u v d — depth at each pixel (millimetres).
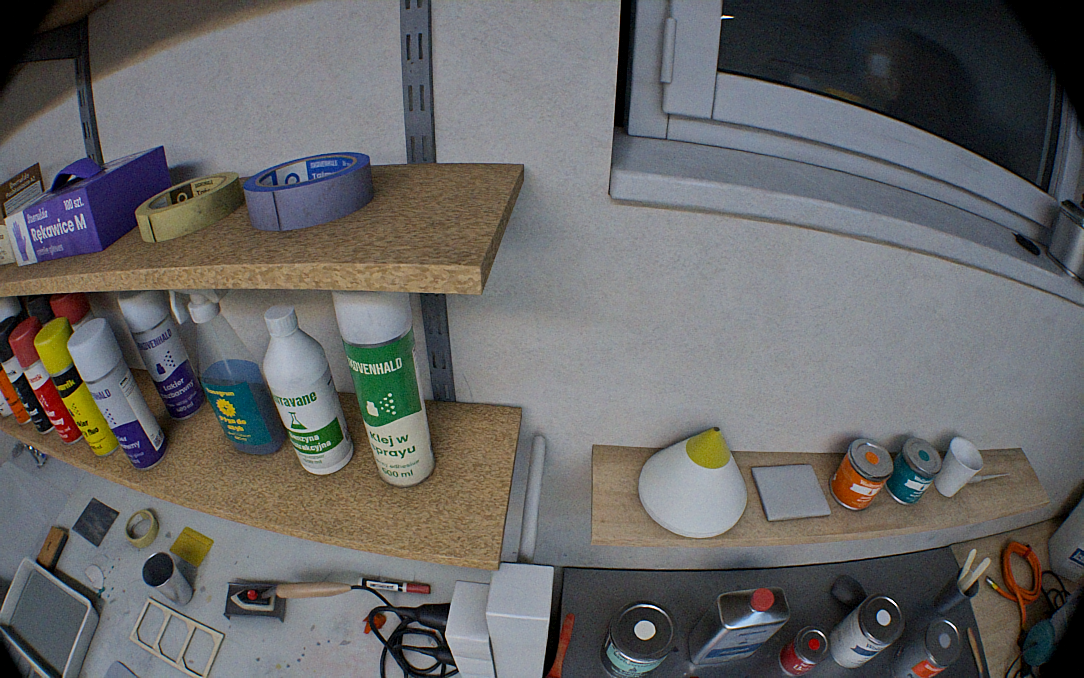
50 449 480
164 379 519
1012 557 716
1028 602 588
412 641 720
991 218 520
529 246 493
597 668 690
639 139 549
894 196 487
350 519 466
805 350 534
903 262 445
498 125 418
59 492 859
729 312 516
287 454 531
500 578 441
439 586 811
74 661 486
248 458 520
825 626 708
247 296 558
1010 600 625
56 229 293
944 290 455
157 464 494
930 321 484
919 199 508
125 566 730
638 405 609
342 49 375
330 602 763
